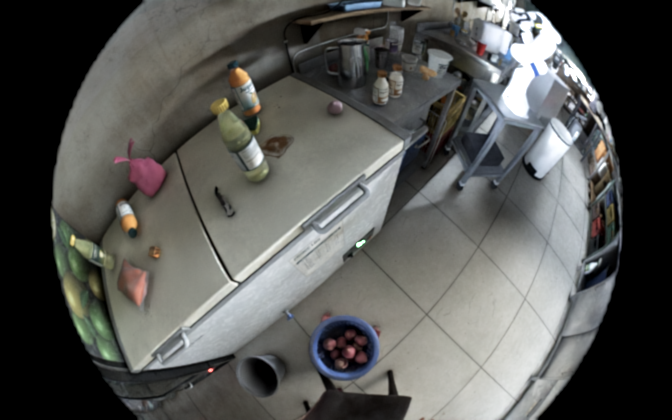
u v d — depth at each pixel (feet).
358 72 2.307
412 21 3.231
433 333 3.393
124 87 1.117
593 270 2.475
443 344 3.261
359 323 2.729
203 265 1.417
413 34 3.605
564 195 4.310
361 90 2.519
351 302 3.829
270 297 2.294
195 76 1.800
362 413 1.884
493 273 3.735
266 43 2.114
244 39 1.869
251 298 1.906
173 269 1.411
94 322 0.810
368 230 3.360
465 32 3.545
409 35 3.569
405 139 1.799
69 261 0.749
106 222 1.794
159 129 1.887
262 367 3.106
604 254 1.899
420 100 2.377
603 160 2.856
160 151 2.088
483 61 2.888
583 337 1.255
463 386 2.744
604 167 2.955
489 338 3.125
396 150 1.824
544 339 2.687
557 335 2.570
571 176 4.605
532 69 1.797
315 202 1.581
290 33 2.199
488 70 3.025
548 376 1.669
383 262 4.122
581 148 5.300
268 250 1.452
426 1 2.835
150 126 1.753
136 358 0.994
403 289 3.850
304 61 2.740
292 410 2.855
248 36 1.868
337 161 1.734
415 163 4.598
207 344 1.930
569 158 5.000
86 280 1.020
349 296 3.883
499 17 5.005
